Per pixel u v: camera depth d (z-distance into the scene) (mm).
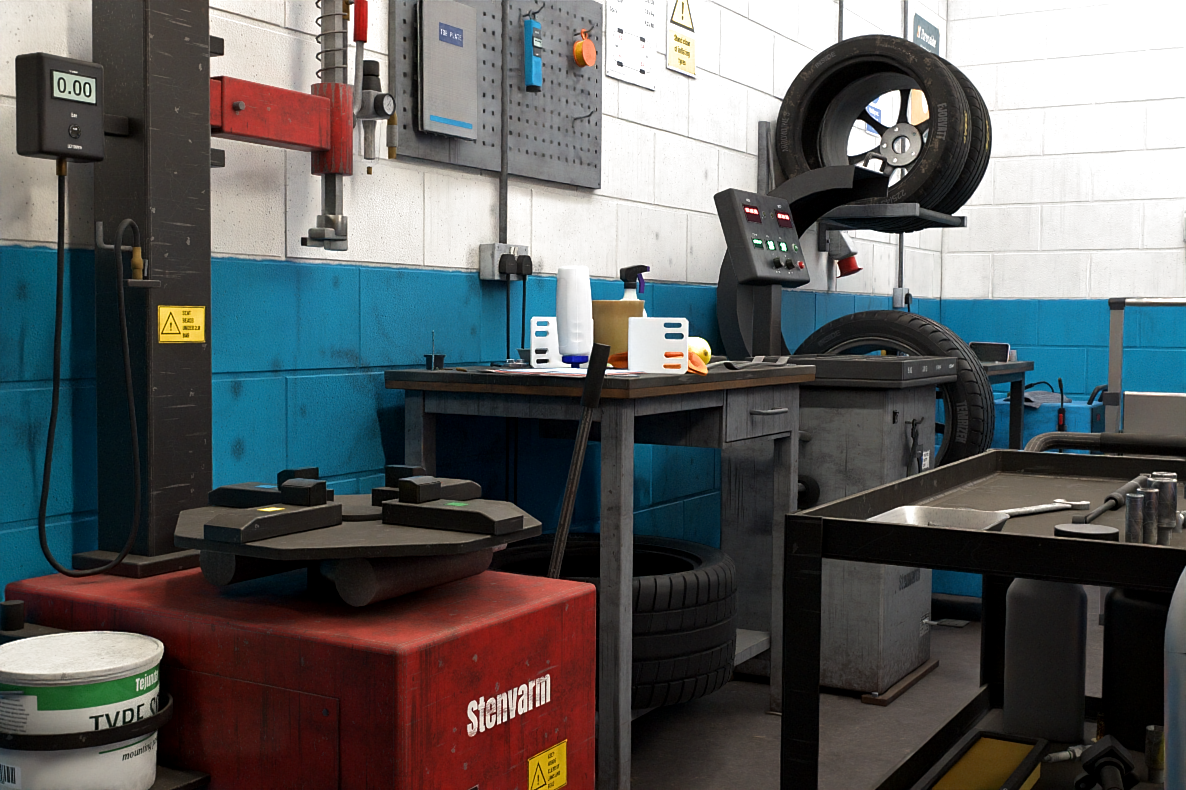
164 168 2176
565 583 2118
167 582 2100
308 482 1930
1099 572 1118
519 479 3444
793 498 3452
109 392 2212
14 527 2171
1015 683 1779
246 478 2611
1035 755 1568
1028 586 1768
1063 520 1464
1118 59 6219
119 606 1959
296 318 2715
